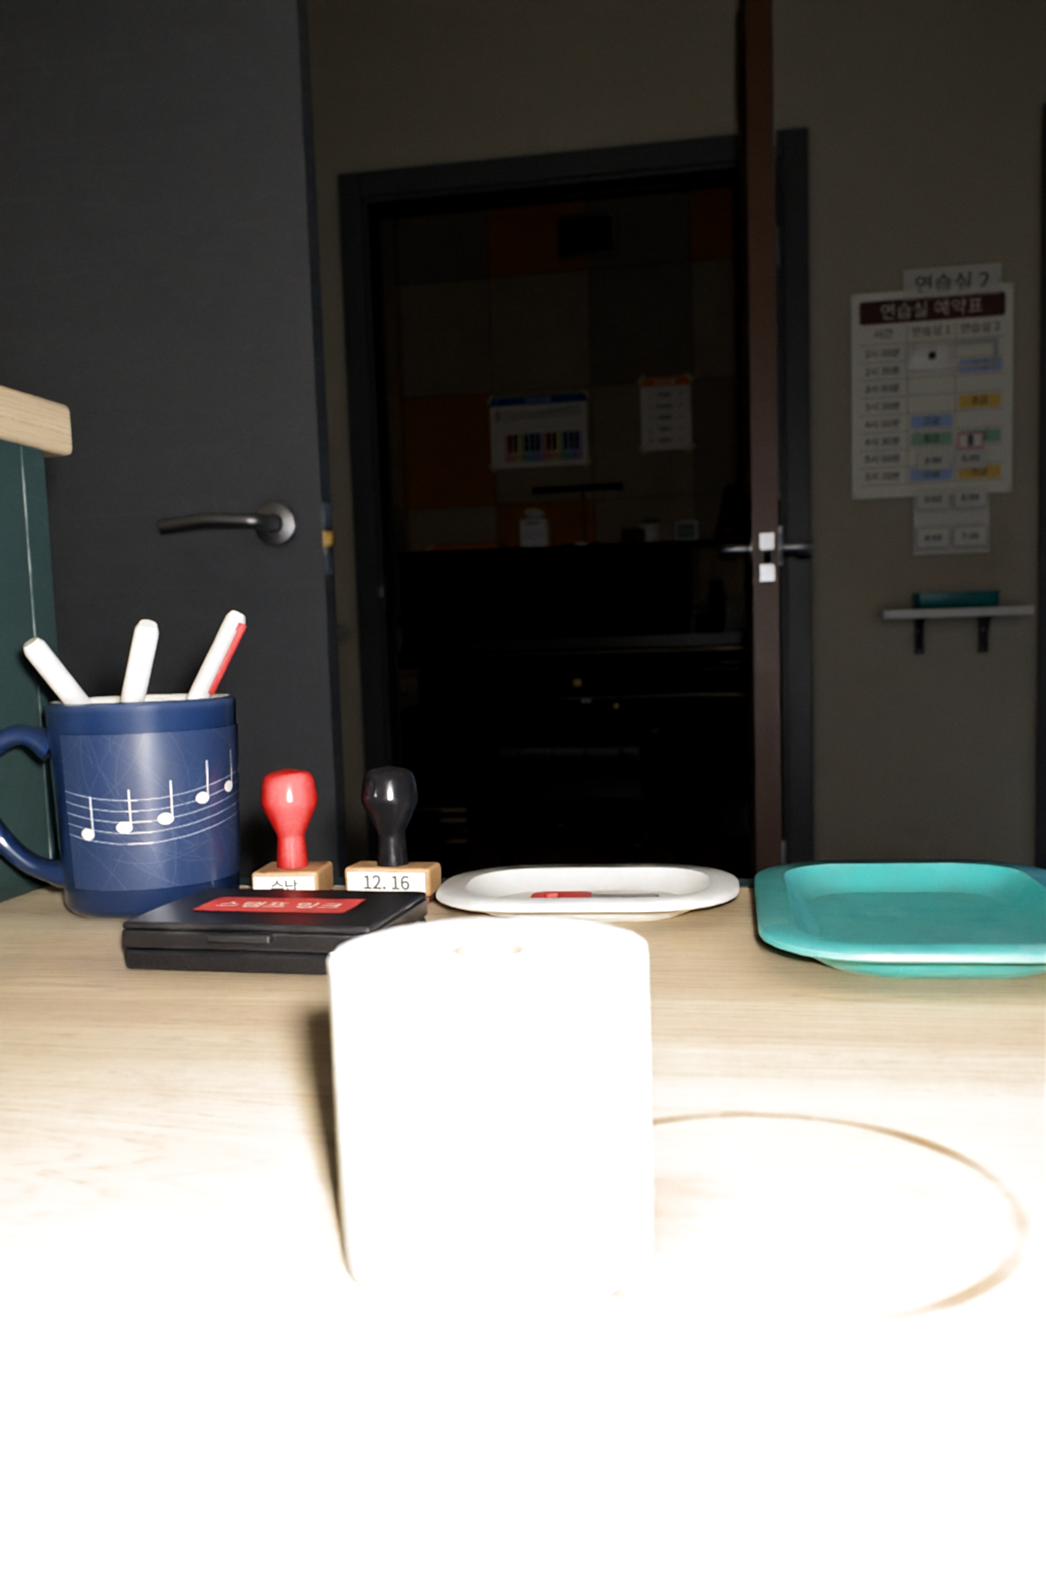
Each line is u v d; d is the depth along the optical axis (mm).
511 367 5737
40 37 1669
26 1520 182
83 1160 309
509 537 5824
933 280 3431
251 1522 180
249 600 1704
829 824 3642
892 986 433
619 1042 236
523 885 594
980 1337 221
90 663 1754
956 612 3376
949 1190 278
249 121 1633
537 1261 231
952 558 3505
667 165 3512
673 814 5402
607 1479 187
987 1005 409
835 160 3446
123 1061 382
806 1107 328
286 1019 419
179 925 481
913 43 3380
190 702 570
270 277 1651
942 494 3478
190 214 1660
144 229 1673
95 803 566
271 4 1612
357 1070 237
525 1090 227
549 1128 229
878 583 3546
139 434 1705
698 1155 300
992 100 3362
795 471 3541
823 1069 355
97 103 1666
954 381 3450
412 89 3622
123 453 1712
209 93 1638
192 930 481
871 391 3490
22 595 646
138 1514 183
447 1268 231
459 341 5765
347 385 3736
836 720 3607
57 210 1691
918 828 3600
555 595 5406
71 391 1715
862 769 3609
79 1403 210
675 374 5615
